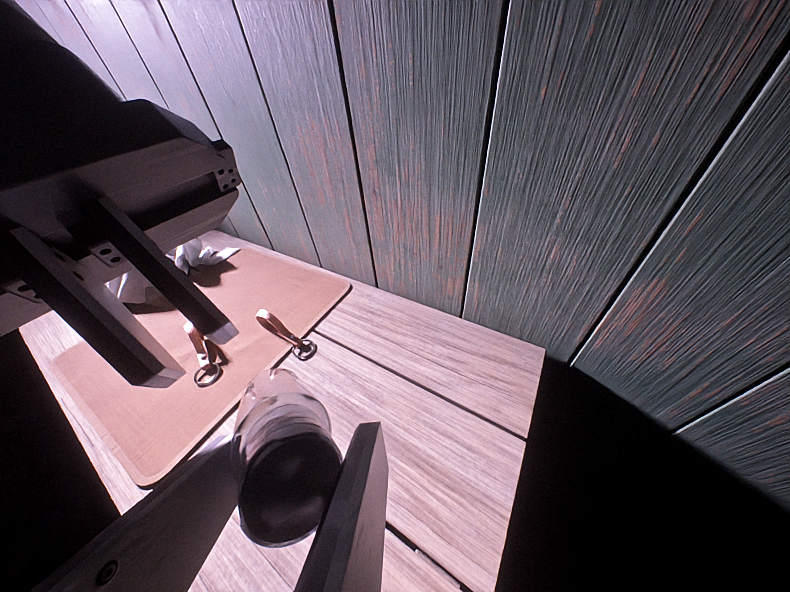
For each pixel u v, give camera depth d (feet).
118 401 1.024
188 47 1.104
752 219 0.554
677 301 0.723
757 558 1.175
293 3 0.776
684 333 0.763
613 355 0.932
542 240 0.819
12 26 0.311
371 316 1.280
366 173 1.020
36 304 0.318
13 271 0.240
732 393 0.794
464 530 0.677
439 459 0.802
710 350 0.754
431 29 0.646
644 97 0.532
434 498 0.731
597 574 2.395
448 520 0.694
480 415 0.899
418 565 0.635
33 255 0.245
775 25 0.412
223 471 0.269
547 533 2.451
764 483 0.921
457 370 1.025
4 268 0.254
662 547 1.547
